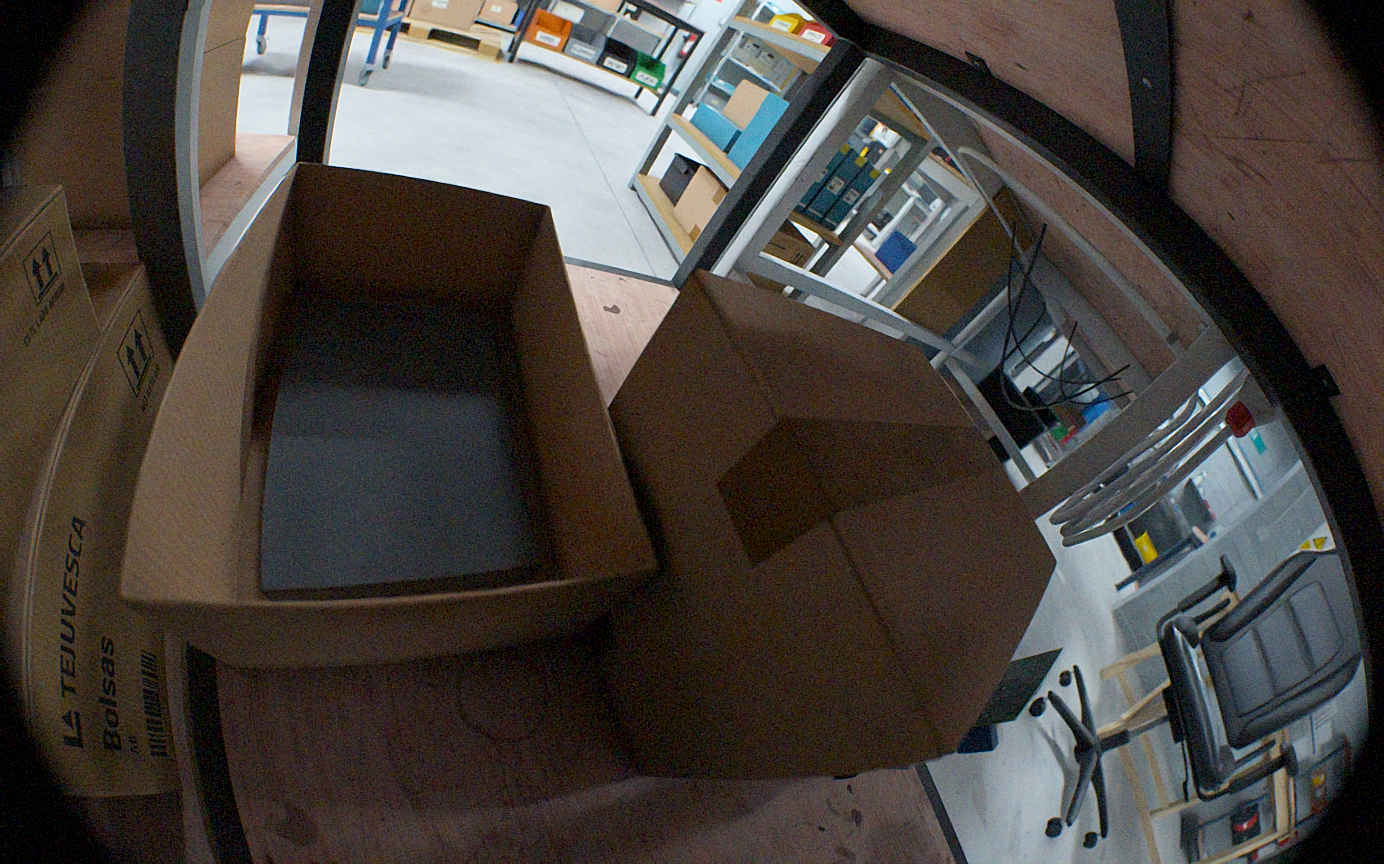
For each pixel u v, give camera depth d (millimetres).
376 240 364
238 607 102
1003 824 572
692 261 769
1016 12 200
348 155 836
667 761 243
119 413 136
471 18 1919
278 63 928
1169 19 76
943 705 123
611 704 305
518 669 286
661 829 248
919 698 125
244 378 228
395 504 281
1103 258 423
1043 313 1570
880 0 366
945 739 114
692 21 4348
